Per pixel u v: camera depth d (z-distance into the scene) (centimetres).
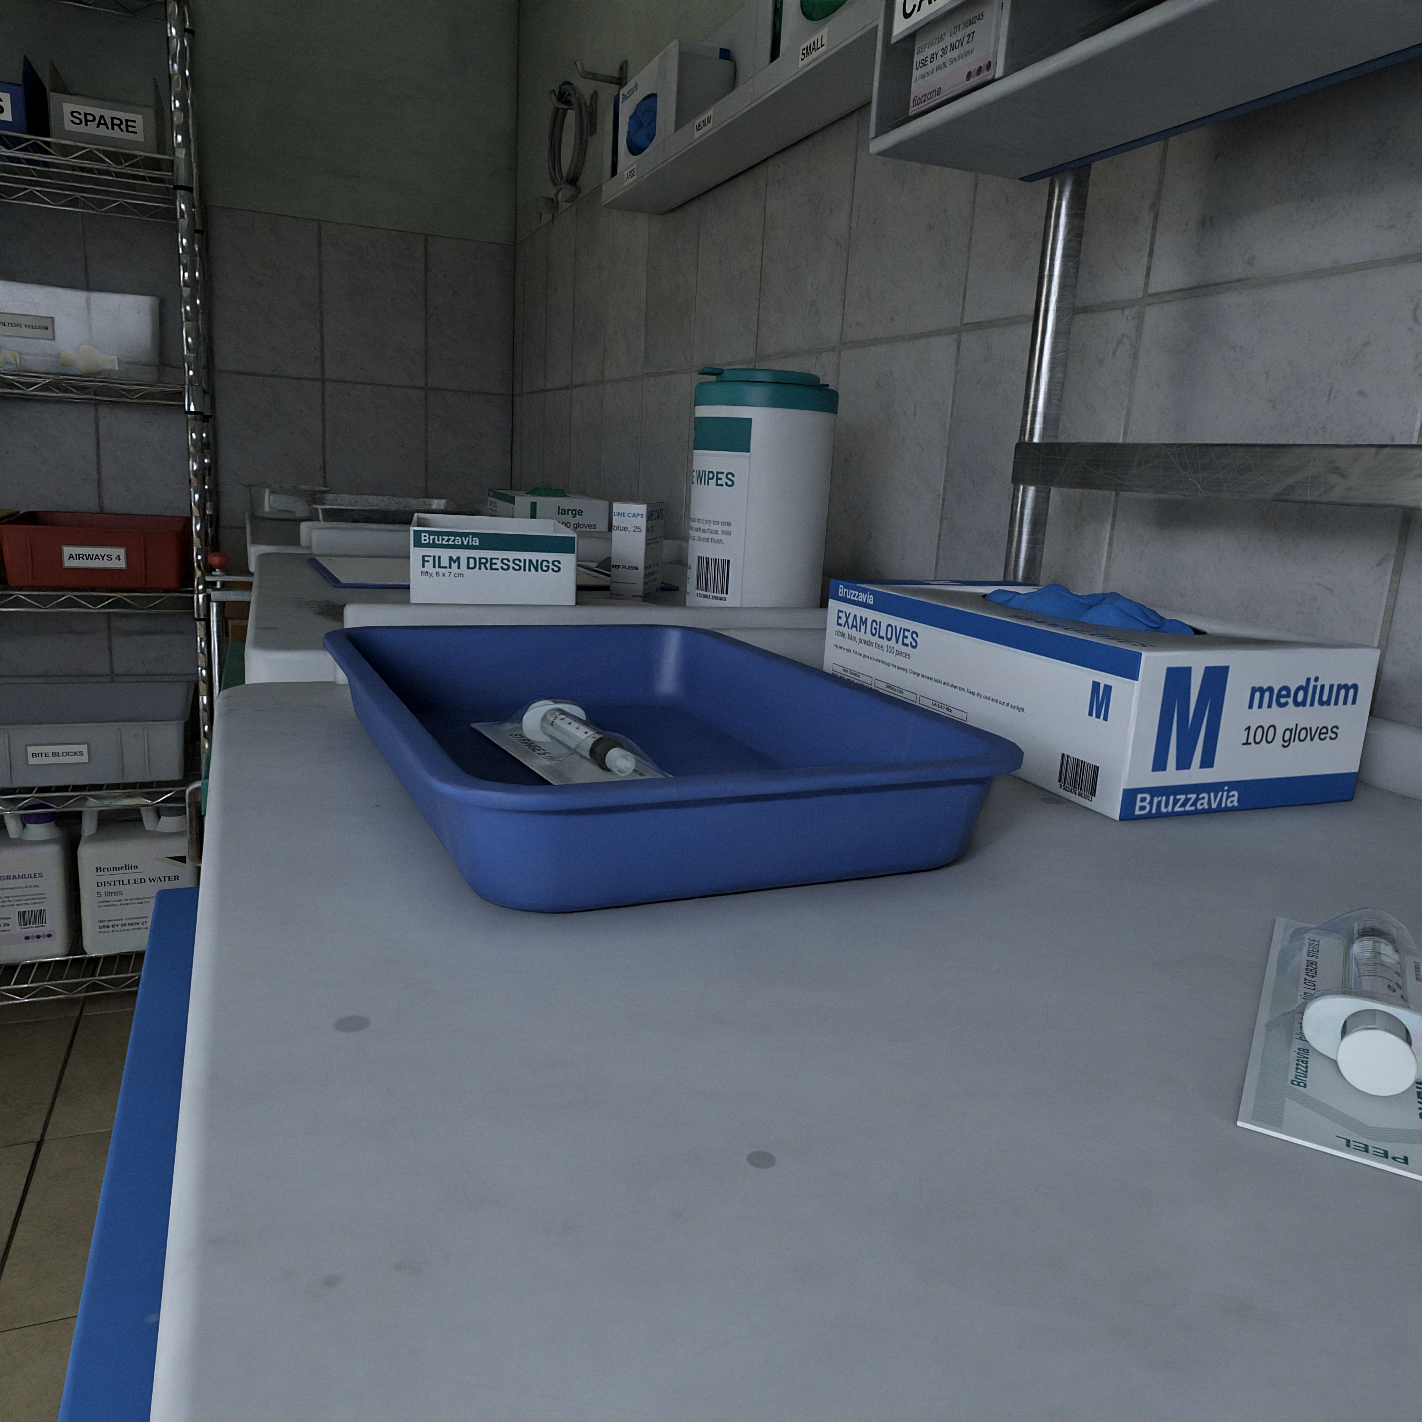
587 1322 16.8
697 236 141.9
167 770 198.4
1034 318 67.0
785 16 99.3
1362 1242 19.8
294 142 220.7
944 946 30.8
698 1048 24.7
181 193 177.1
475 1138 21.1
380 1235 18.4
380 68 223.2
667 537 155.0
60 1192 167.5
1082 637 44.7
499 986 27.0
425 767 30.5
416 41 224.4
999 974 29.3
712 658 56.0
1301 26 42.7
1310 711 45.8
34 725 188.4
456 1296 17.2
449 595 76.6
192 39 208.6
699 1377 15.9
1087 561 76.5
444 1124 21.5
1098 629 47.4
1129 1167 21.4
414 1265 17.8
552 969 28.1
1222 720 44.1
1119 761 43.0
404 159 228.1
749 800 32.0
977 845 39.4
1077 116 54.2
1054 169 63.6
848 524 107.3
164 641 231.7
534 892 30.5
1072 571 77.9
